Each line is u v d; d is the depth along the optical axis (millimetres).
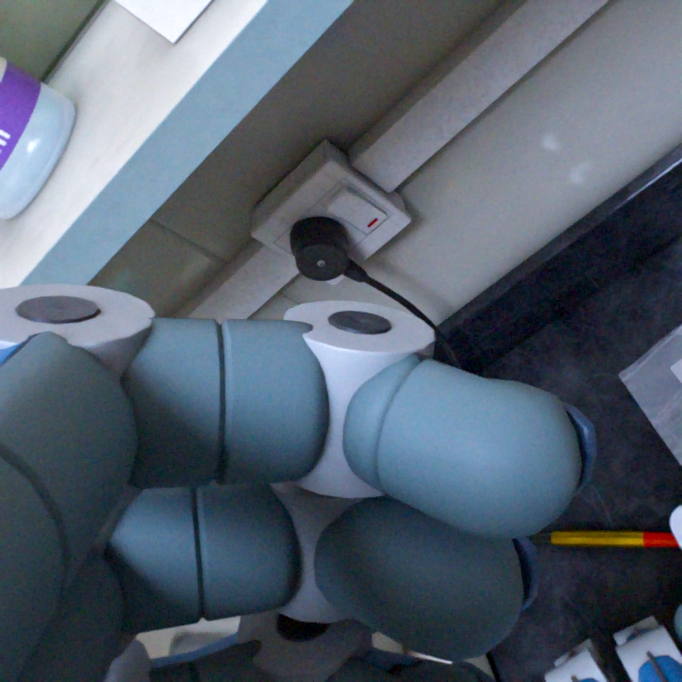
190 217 577
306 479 119
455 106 519
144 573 121
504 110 549
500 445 101
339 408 114
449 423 104
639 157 597
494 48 492
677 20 517
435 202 600
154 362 105
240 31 269
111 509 95
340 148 552
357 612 127
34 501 74
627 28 516
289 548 128
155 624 126
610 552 568
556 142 575
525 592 129
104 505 90
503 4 490
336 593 128
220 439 108
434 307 686
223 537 125
